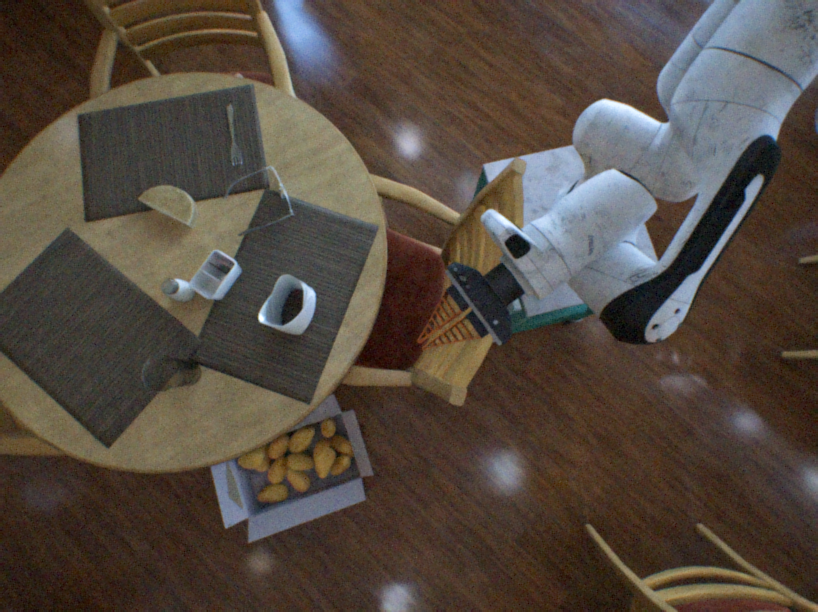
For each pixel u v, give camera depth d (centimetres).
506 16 199.1
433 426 162.5
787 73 40.9
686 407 165.2
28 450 96.4
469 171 183.4
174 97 107.8
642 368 168.0
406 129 186.9
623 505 158.0
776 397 166.5
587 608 151.1
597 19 199.5
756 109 42.1
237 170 104.0
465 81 192.0
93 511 155.1
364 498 143.4
